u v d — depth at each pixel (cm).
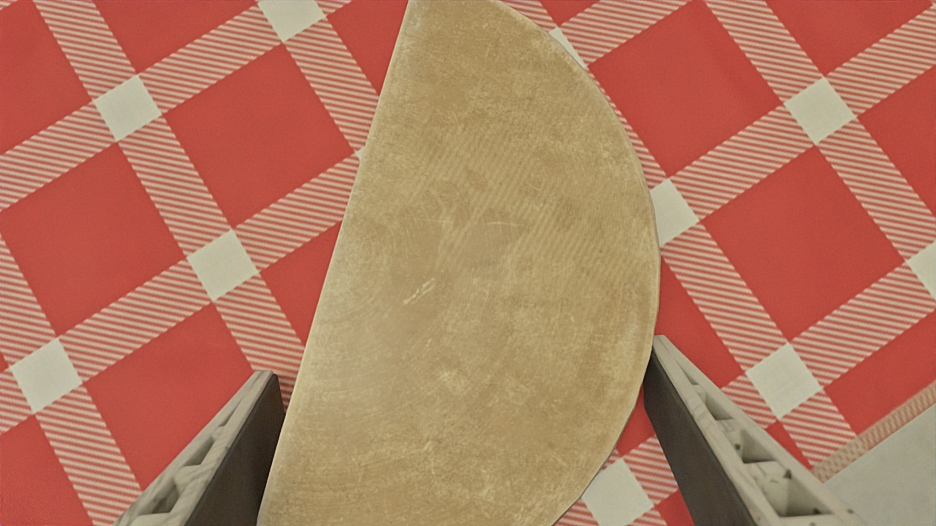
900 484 17.2
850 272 17.9
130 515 11.5
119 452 17.4
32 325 17.9
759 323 17.8
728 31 19.1
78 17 19.3
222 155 18.6
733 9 19.2
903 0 19.2
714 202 18.3
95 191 18.5
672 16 19.2
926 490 17.1
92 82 19.0
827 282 17.9
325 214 18.3
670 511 17.0
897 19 19.1
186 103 18.9
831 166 18.4
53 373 17.7
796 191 18.3
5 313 18.0
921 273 17.9
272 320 17.9
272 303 17.9
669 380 14.4
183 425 17.4
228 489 13.0
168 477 12.5
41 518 17.1
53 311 17.9
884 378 17.5
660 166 18.5
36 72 19.0
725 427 12.5
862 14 19.1
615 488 17.1
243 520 13.6
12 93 18.9
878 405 17.4
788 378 17.5
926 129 18.6
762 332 17.7
